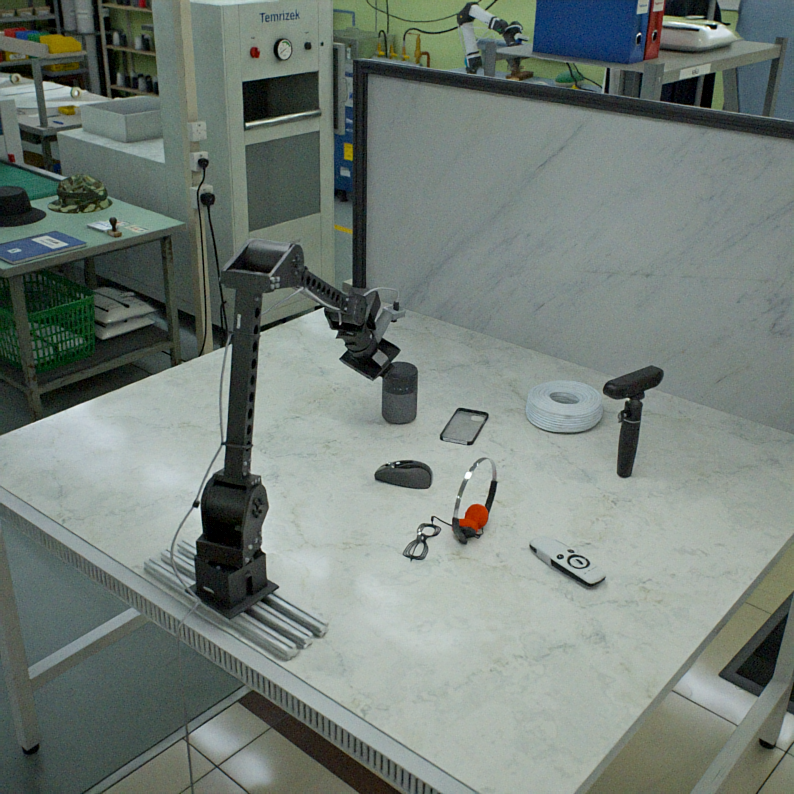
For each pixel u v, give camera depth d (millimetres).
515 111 2421
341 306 1914
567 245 2453
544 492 2002
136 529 1860
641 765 2458
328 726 1461
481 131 2503
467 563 1784
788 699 2462
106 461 2078
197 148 4072
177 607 1665
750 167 2101
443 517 1915
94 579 1793
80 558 1799
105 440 2157
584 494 1998
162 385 2401
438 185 2647
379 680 1515
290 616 1634
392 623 1634
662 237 2283
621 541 1854
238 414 1576
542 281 2536
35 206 4221
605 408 2336
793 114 4589
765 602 3039
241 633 1605
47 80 8923
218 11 3934
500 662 1556
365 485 2013
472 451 2144
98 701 2617
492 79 2405
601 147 2306
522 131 2427
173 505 1935
